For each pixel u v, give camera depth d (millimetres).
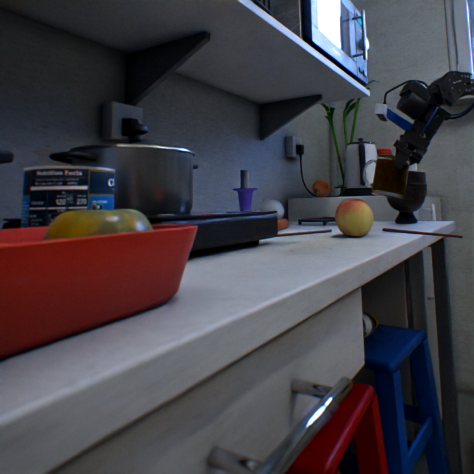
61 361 184
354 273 441
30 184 395
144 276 259
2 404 145
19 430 140
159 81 934
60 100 834
